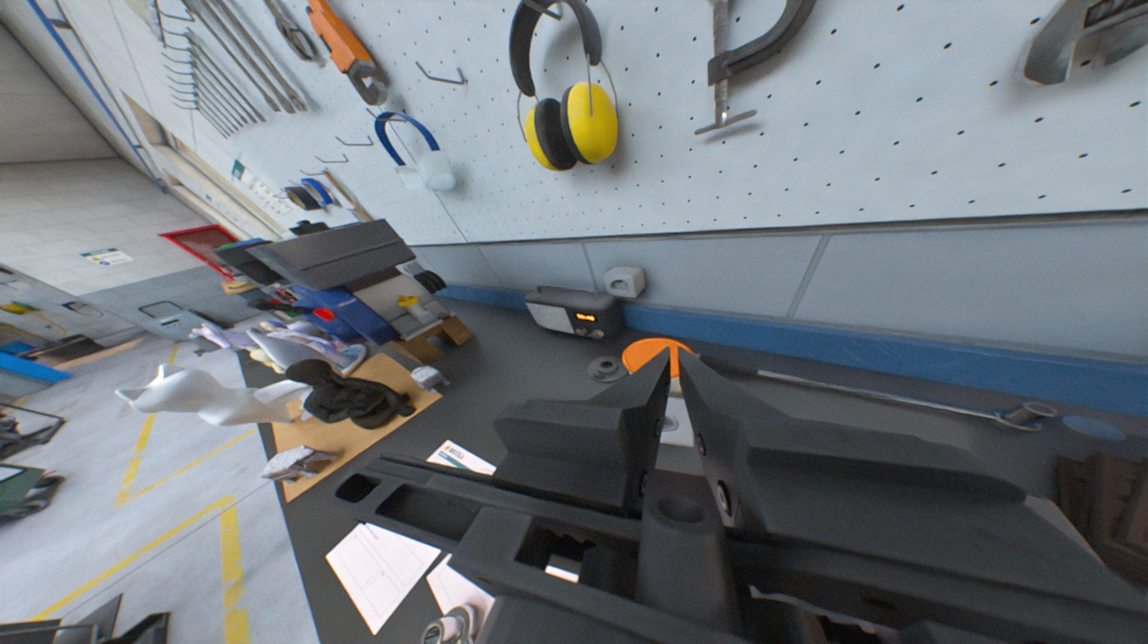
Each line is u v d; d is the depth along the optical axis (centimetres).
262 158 103.9
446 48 37.9
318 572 33.2
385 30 40.3
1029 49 17.5
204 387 47.9
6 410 307.6
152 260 383.5
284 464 43.2
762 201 33.0
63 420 254.8
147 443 193.8
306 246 38.8
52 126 250.0
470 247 80.4
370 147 64.2
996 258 28.2
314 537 37.1
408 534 5.6
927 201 26.2
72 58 118.8
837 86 23.7
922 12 19.4
